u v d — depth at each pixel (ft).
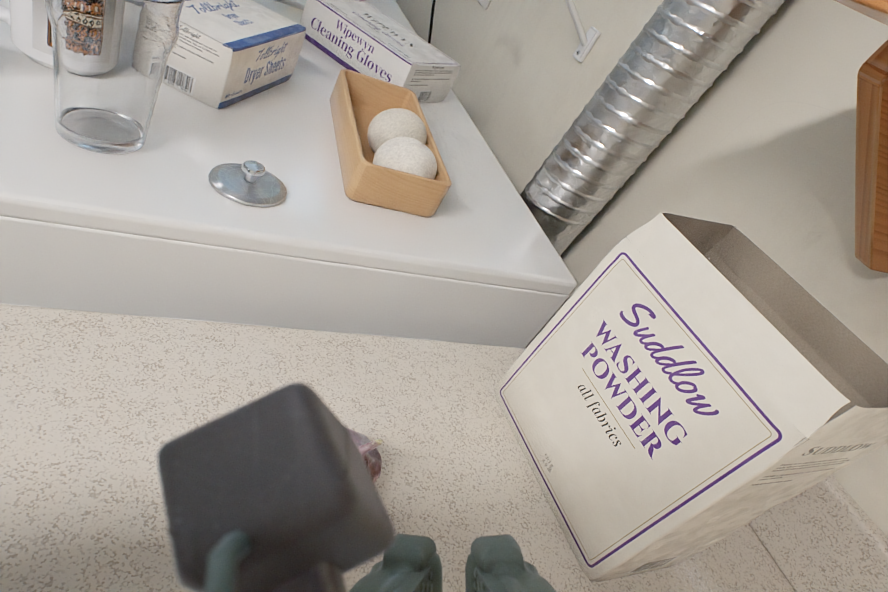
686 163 2.338
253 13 2.322
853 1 1.034
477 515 1.486
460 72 4.137
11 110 1.679
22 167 1.522
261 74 2.277
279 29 2.299
